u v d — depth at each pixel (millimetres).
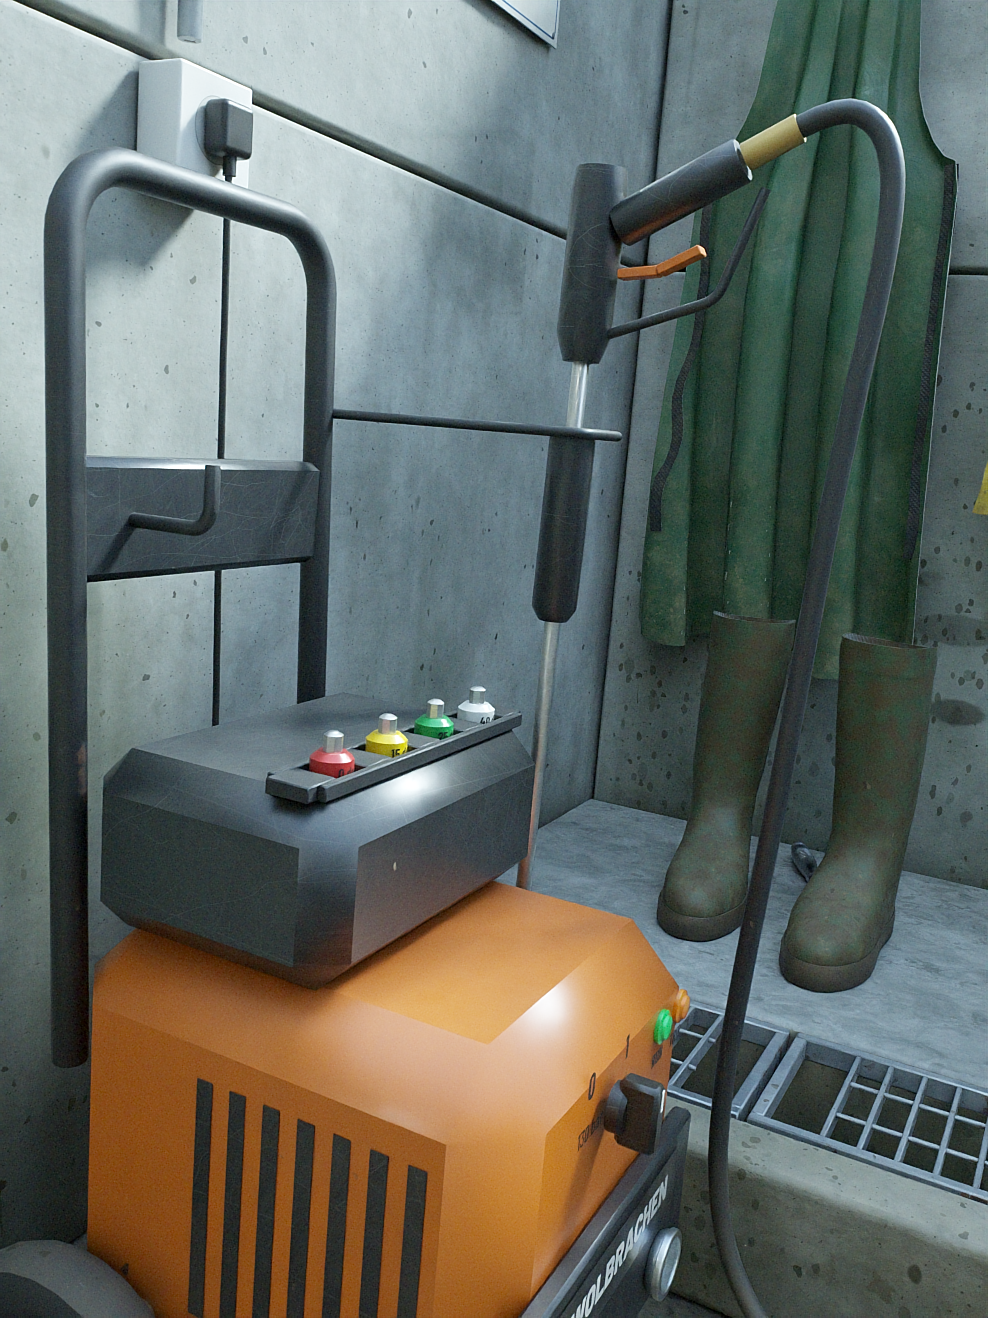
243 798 706
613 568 1942
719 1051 941
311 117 1108
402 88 1224
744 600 1736
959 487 1667
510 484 1573
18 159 833
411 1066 669
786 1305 997
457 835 790
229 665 1120
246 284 1060
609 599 1948
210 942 720
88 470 742
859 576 1715
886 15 1580
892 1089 1191
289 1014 710
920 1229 939
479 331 1439
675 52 1782
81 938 780
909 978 1387
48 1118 1002
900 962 1429
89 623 958
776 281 1663
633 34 1698
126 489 773
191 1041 717
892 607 1705
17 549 884
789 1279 993
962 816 1718
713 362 1776
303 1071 685
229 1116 708
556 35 1476
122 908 745
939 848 1738
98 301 915
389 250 1247
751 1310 967
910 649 1383
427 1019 687
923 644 1715
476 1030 679
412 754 759
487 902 865
